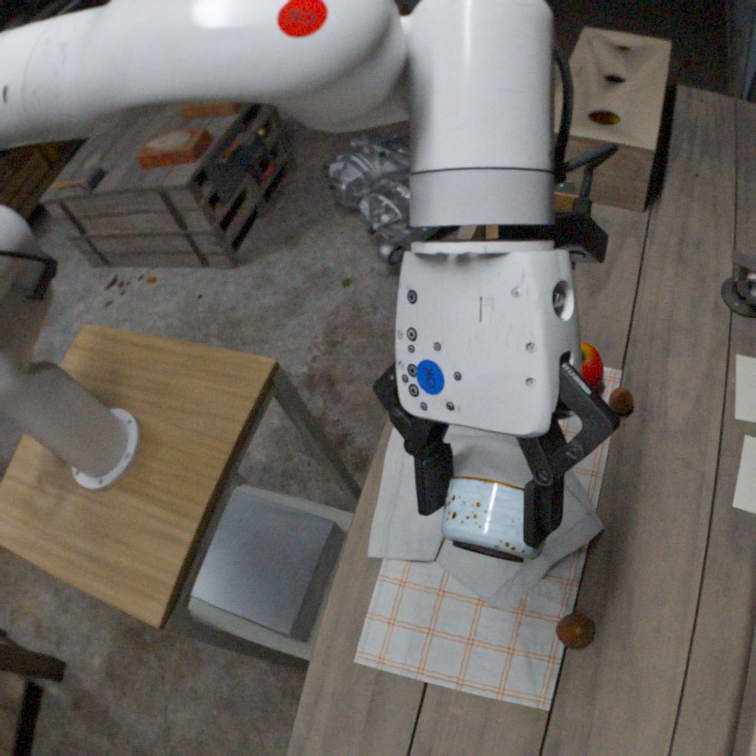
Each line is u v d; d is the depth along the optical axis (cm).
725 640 69.3
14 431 174.7
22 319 49.7
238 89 18.5
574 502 71.5
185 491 73.0
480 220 26.3
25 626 153.3
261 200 190.8
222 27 16.4
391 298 182.9
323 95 20.0
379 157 170.4
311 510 146.5
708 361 80.3
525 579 71.5
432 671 68.9
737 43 237.3
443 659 69.3
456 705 67.8
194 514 72.0
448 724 67.2
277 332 180.5
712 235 87.6
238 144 158.5
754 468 75.4
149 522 71.9
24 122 19.8
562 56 26.7
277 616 128.6
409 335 32.4
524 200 26.4
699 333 81.7
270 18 16.6
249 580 131.1
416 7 22.5
